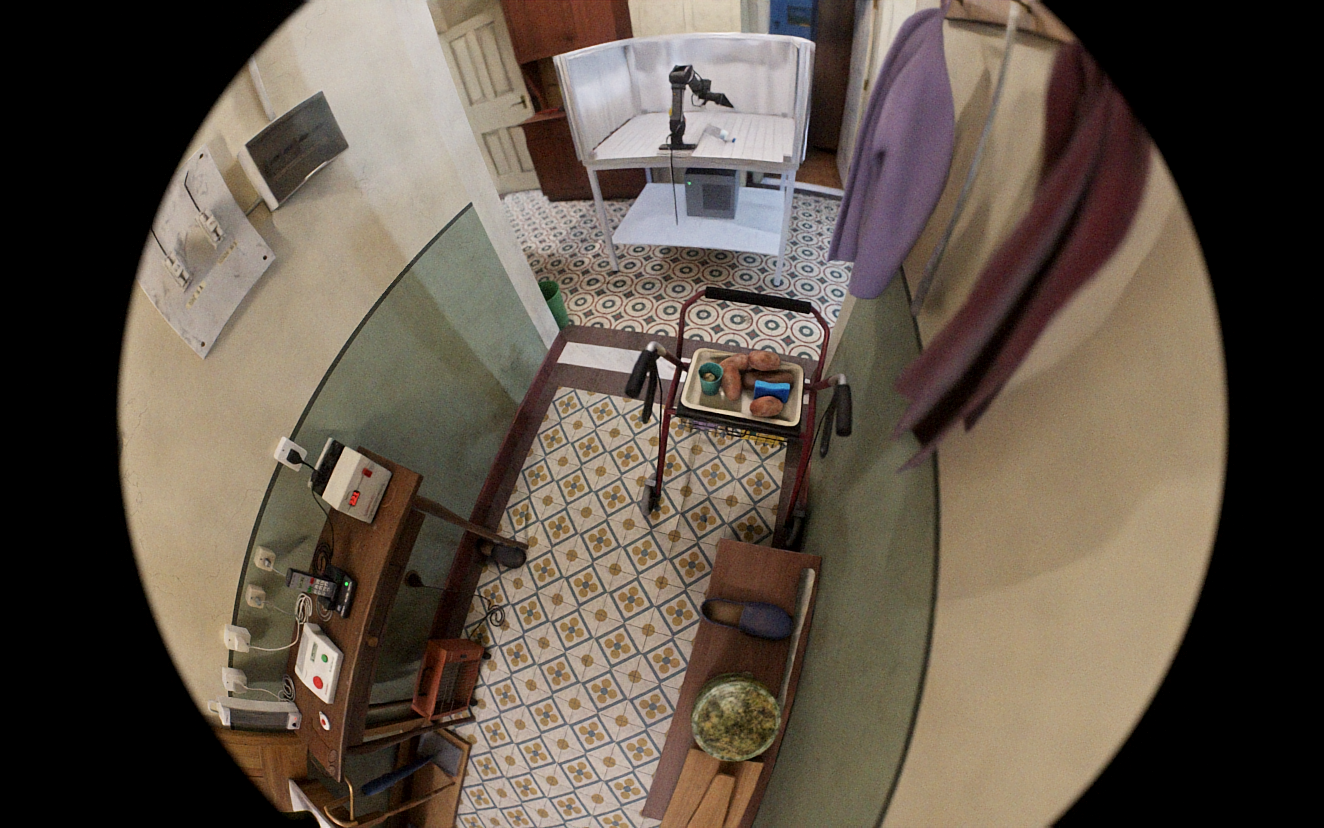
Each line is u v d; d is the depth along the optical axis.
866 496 0.723
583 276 2.300
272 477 0.539
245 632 0.361
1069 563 0.162
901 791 0.221
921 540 0.442
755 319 1.963
